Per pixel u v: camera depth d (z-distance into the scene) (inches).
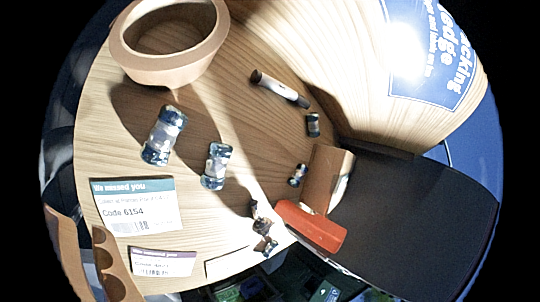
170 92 3.08
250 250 9.44
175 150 3.90
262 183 7.95
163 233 4.06
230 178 6.13
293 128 8.51
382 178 14.01
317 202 10.89
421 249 6.67
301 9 2.26
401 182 11.70
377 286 9.63
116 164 2.22
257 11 2.68
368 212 14.80
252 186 7.40
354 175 17.43
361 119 9.37
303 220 7.58
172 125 2.89
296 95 6.76
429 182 8.17
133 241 2.85
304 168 9.50
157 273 3.67
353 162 14.22
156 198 3.62
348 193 17.75
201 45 2.00
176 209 4.35
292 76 6.87
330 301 47.07
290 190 10.81
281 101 6.94
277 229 11.55
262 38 4.40
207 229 5.88
